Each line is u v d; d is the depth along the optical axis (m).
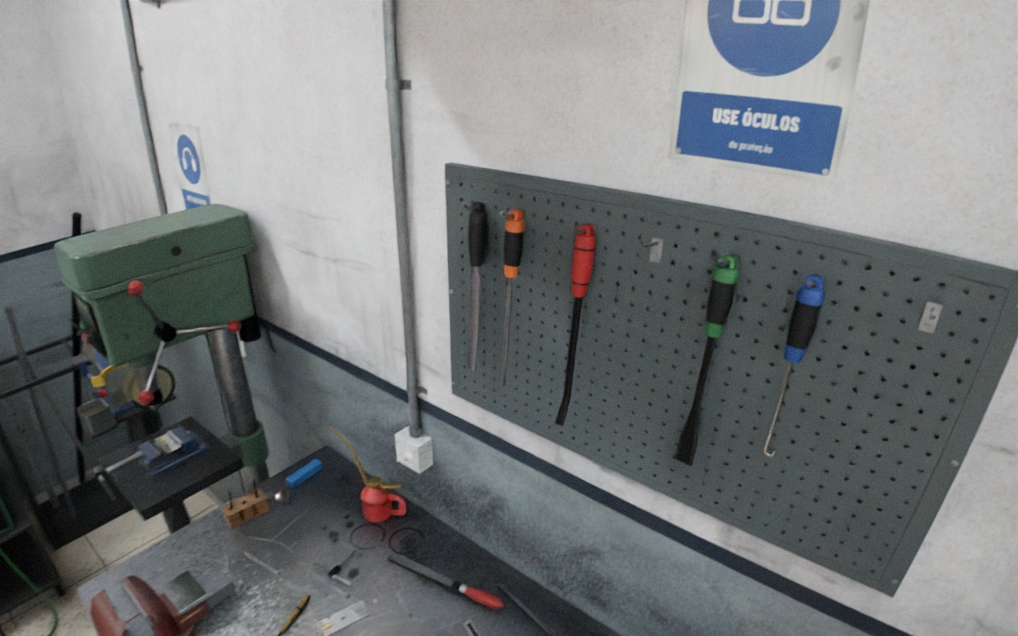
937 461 0.620
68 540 2.383
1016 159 0.492
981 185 0.521
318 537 1.334
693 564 0.934
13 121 2.081
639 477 0.921
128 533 2.465
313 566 1.257
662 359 0.817
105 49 1.751
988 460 0.596
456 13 0.852
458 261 1.013
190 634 1.069
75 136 2.239
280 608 1.155
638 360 0.844
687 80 0.674
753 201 0.678
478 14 0.828
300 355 1.561
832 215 0.626
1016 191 0.501
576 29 0.742
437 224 1.040
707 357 0.739
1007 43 0.462
